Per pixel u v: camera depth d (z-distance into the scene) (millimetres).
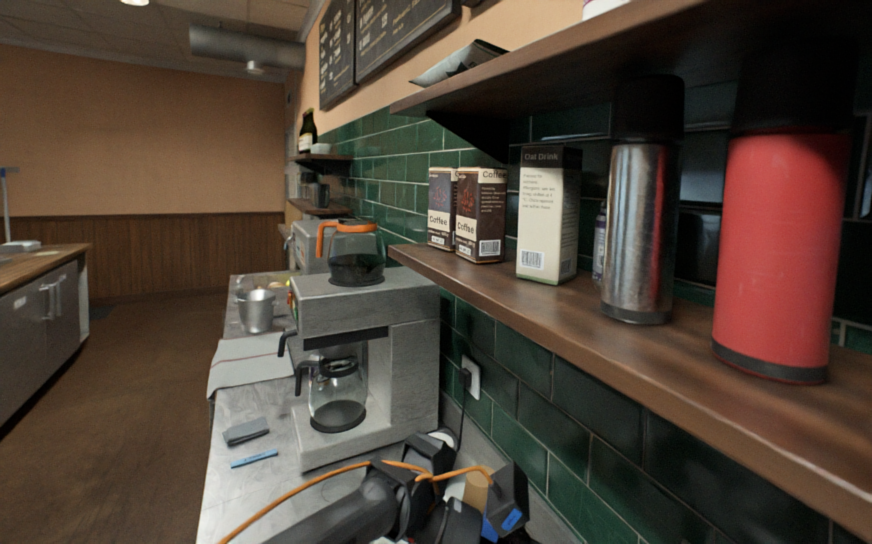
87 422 2558
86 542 1784
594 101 628
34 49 4185
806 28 316
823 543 421
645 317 423
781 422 264
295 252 1617
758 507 467
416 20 1224
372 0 1622
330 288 976
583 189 688
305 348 918
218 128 4980
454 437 1090
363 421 1052
